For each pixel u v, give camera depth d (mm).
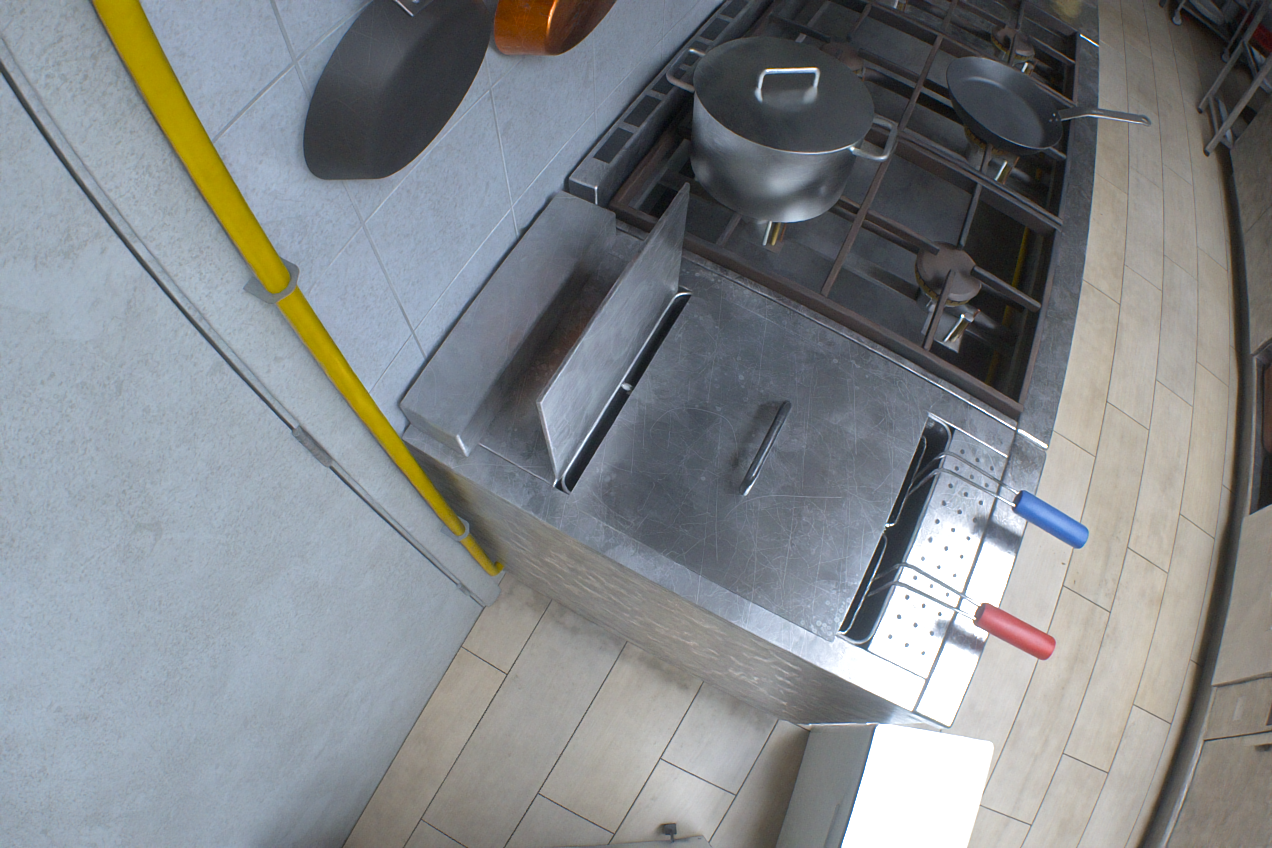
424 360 860
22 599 376
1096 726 1546
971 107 1090
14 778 385
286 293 484
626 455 865
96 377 394
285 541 738
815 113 850
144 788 604
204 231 419
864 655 781
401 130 491
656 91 1012
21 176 263
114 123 299
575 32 652
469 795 1515
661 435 874
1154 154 2373
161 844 665
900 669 774
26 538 369
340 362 604
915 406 893
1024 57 1242
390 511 939
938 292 980
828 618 795
